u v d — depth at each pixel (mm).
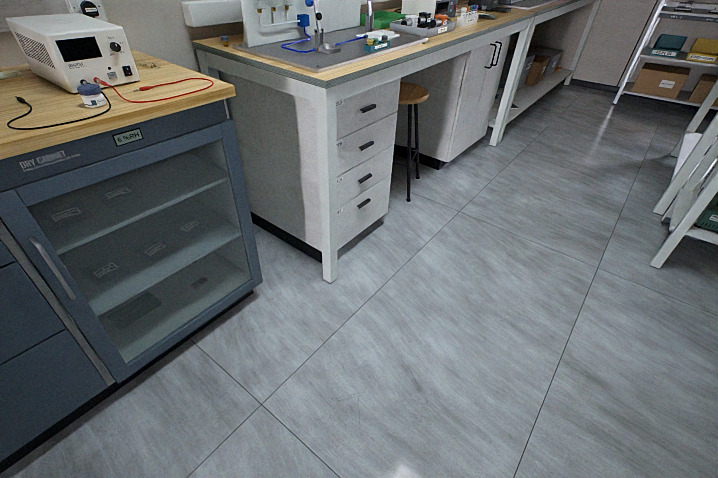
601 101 3872
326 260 1635
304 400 1280
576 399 1324
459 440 1199
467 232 2057
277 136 1550
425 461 1147
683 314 1653
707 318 1641
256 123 1596
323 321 1544
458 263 1855
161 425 1204
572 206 2302
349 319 1557
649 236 2089
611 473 1147
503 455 1170
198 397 1277
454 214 2189
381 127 1642
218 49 1390
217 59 1441
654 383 1387
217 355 1404
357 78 1278
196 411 1241
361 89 1320
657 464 1174
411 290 1699
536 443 1202
